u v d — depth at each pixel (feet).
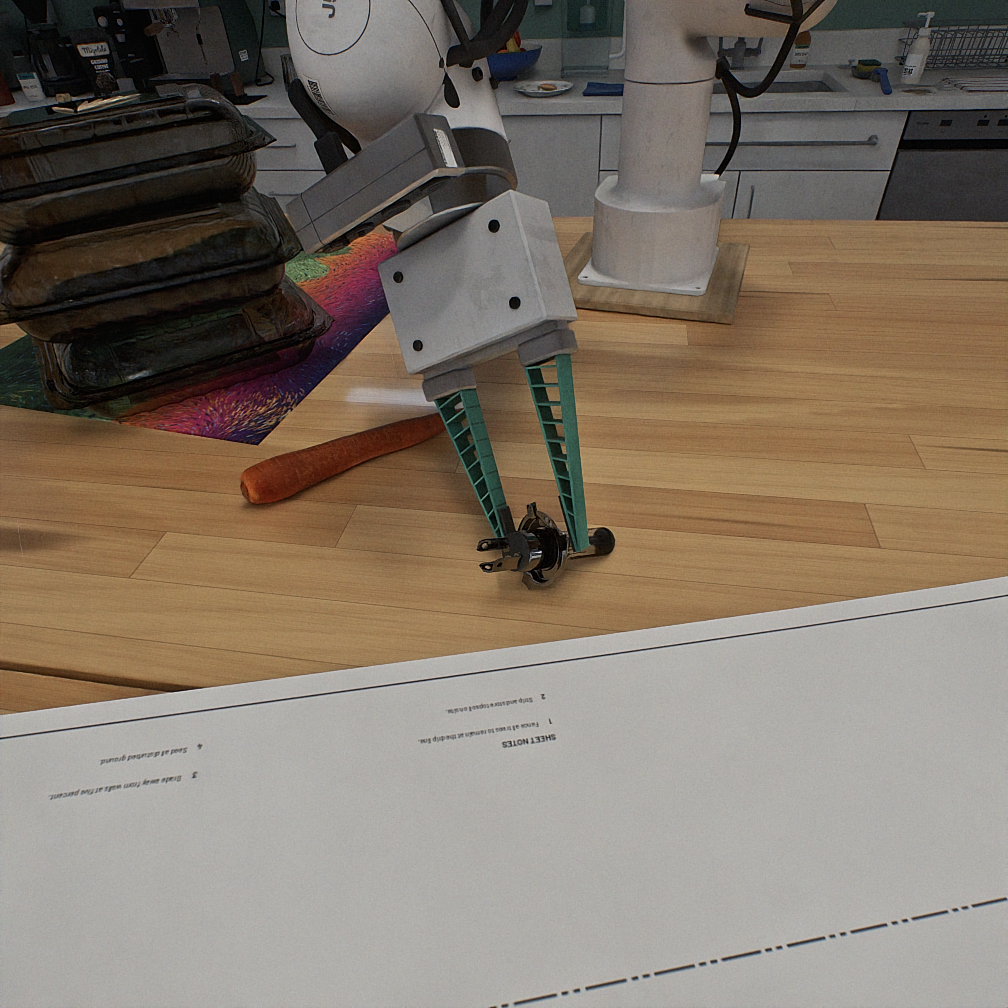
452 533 1.386
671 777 0.913
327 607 1.245
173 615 1.246
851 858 0.833
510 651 1.074
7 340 2.192
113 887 0.796
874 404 1.688
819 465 1.508
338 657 1.156
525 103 6.886
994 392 1.707
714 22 1.756
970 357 1.846
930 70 7.316
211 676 1.137
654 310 2.106
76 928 0.762
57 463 1.641
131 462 1.631
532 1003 0.714
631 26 1.854
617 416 1.695
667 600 1.223
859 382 1.771
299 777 0.906
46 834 0.842
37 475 1.606
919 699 1.010
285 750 0.936
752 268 2.389
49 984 0.720
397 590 1.271
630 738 0.958
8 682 1.146
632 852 0.836
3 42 8.731
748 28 1.734
